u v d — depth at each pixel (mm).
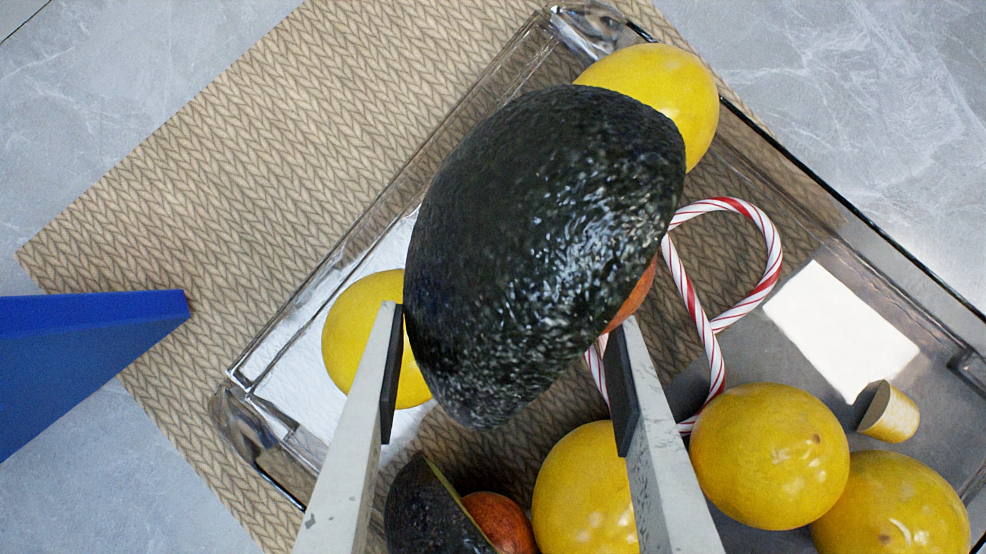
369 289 278
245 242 351
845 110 355
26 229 357
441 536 263
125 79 361
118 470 350
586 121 140
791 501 260
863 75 356
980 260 350
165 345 349
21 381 266
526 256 136
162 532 348
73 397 332
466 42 355
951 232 351
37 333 236
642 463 148
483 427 164
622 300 134
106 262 351
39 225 357
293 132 354
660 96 257
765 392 277
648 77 259
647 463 145
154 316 309
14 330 226
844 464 263
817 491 259
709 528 130
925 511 263
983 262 350
